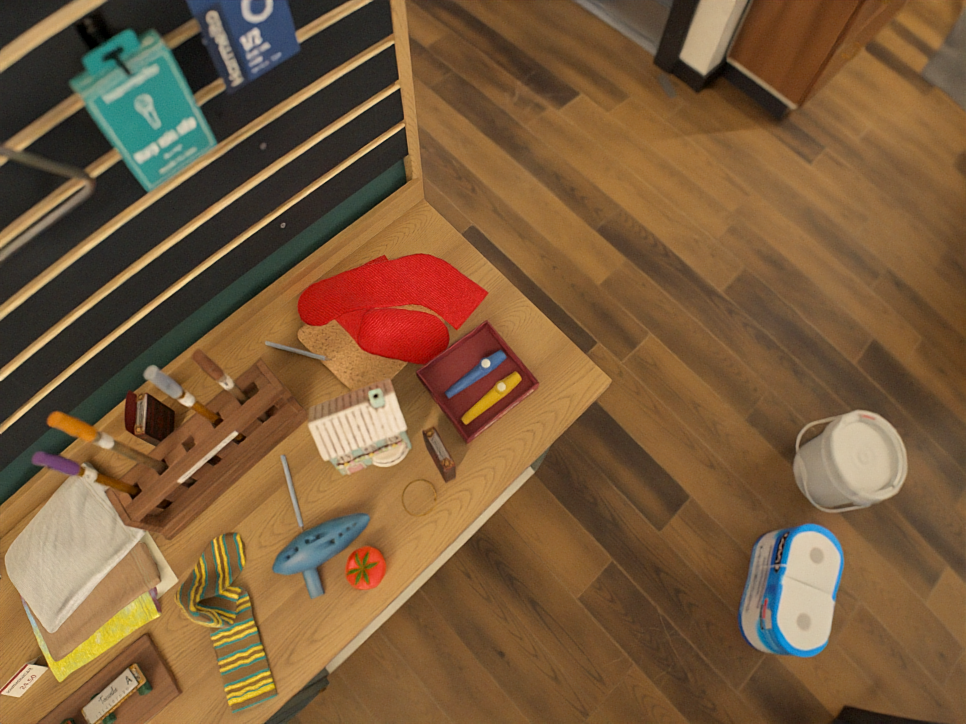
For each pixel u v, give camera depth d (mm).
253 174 723
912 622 1523
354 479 838
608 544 1625
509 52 2399
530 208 2078
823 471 1519
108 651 737
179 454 731
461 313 940
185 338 874
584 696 1470
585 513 1658
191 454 731
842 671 1479
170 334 842
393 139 881
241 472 824
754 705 1453
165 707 712
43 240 558
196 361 622
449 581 1584
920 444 1737
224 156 668
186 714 710
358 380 893
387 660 1503
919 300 1949
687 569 1597
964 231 2080
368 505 823
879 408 1786
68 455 795
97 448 835
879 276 1985
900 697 1441
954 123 2324
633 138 2214
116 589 754
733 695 1464
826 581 1382
